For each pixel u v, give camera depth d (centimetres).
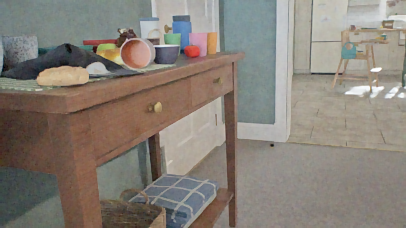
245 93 299.4
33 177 115.1
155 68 88.6
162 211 116.5
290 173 230.4
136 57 94.1
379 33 651.4
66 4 124.6
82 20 132.7
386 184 209.4
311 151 270.2
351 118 364.7
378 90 517.1
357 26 717.2
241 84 298.7
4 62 83.1
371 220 171.2
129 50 93.5
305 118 370.7
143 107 82.5
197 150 251.1
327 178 220.7
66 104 54.6
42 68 74.9
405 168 231.9
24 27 108.7
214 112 281.3
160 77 82.3
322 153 265.1
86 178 64.0
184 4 219.9
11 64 90.3
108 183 153.6
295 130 328.0
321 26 683.1
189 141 236.5
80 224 64.5
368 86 554.8
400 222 168.5
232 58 136.1
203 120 262.1
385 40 482.0
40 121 62.6
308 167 239.3
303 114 388.5
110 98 64.6
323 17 677.8
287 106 291.7
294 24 707.8
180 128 224.3
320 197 196.3
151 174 189.3
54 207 124.5
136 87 72.7
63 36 124.1
